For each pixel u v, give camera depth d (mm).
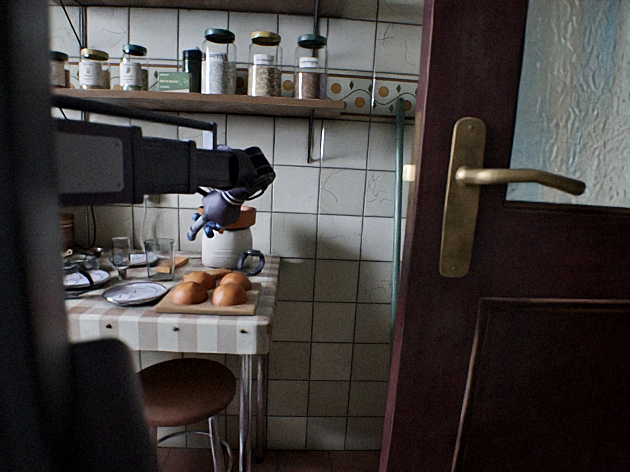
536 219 476
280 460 1327
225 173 623
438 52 430
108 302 731
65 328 152
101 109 435
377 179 1201
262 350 686
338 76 1134
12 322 83
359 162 1188
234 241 993
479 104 444
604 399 551
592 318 521
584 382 542
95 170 398
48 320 106
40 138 111
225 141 1155
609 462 577
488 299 490
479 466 561
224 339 678
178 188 523
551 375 536
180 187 526
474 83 439
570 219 479
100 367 184
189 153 532
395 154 1189
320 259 1245
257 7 1052
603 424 560
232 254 996
